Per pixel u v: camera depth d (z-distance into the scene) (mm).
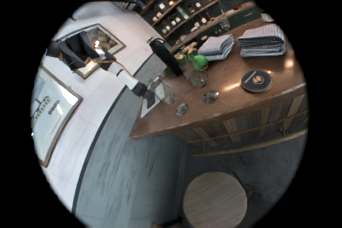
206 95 310
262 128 585
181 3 1119
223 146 985
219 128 689
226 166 833
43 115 274
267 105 168
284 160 426
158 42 414
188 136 911
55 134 319
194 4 1095
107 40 766
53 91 345
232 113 224
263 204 359
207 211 273
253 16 693
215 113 248
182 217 742
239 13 760
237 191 253
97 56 207
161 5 1117
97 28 666
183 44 1448
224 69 310
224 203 255
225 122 612
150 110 570
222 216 221
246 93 203
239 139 812
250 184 559
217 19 1019
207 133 795
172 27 1588
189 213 309
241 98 209
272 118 460
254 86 185
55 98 356
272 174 456
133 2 1064
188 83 436
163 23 1529
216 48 314
